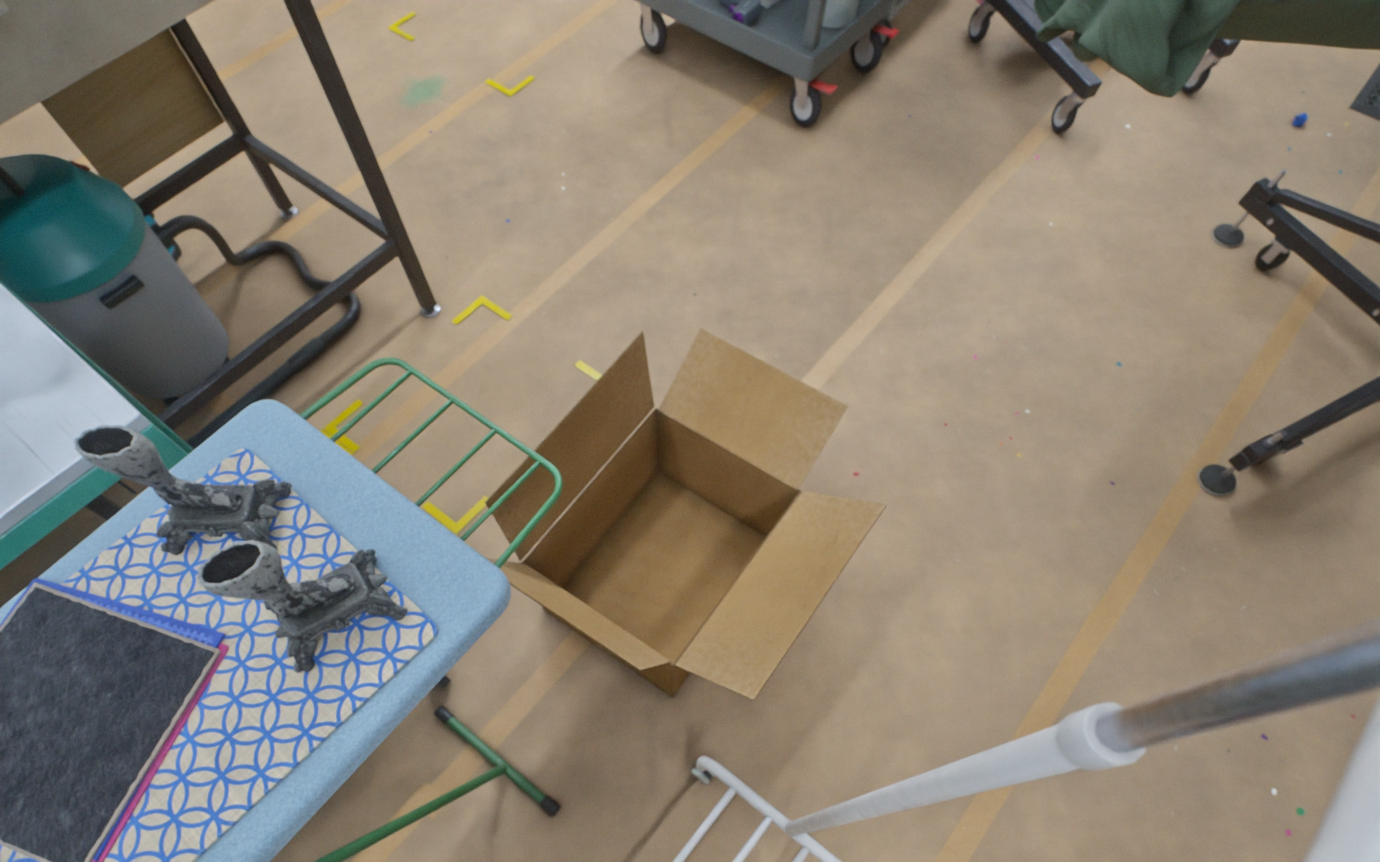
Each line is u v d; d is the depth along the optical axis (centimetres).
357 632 55.2
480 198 200.1
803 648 147.8
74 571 58.0
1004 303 182.5
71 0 95.8
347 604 52.8
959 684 144.3
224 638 55.2
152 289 146.3
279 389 175.6
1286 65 216.9
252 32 231.1
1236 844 131.9
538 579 121.8
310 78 221.7
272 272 190.6
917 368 175.0
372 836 102.1
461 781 138.4
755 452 135.4
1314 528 156.6
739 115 211.9
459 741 141.4
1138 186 198.0
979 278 185.9
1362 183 197.1
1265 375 172.5
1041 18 113.9
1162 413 168.8
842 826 134.1
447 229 195.7
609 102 215.1
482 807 136.5
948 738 140.2
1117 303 182.0
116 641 54.4
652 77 219.3
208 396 148.2
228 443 62.5
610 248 192.0
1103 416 168.8
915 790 54.8
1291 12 93.9
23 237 127.4
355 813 136.4
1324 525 156.8
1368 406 168.7
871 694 143.8
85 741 51.5
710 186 200.6
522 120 212.6
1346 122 206.7
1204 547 155.2
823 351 177.5
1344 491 160.0
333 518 59.5
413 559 57.9
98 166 159.7
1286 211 176.1
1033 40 201.2
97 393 61.5
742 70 219.9
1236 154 202.3
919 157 203.8
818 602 114.0
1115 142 205.0
